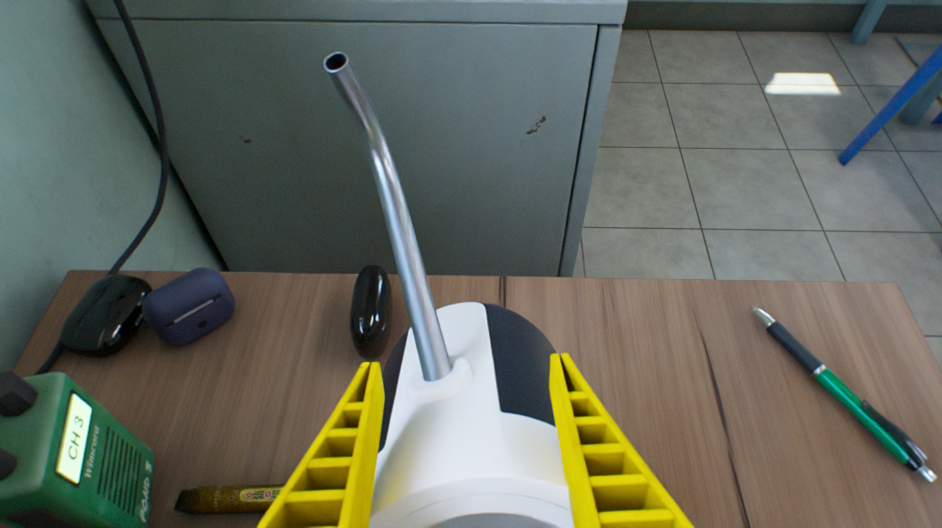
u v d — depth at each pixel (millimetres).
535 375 175
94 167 499
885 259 1435
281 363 402
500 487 123
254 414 380
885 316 427
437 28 478
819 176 1609
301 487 113
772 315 427
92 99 495
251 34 485
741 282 445
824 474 358
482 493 123
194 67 510
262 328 419
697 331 419
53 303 431
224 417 379
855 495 350
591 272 1409
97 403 306
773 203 1547
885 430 363
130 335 401
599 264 1423
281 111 544
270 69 510
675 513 102
